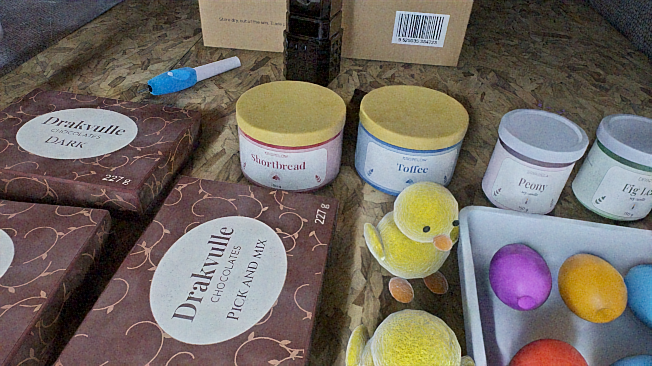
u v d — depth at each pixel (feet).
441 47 2.359
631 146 1.347
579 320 1.173
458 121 1.481
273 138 1.373
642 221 1.512
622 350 1.110
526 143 1.331
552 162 1.325
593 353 1.099
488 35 2.843
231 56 2.375
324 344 1.089
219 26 2.377
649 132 1.433
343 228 1.406
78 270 1.086
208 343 0.920
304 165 1.441
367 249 1.342
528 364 0.885
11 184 1.349
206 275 1.056
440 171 1.491
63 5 2.800
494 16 3.150
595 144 1.481
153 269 1.061
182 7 2.937
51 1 2.845
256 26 2.362
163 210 1.221
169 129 1.536
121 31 2.561
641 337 1.142
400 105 1.546
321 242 1.160
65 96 1.672
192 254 1.104
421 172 1.467
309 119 1.439
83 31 2.530
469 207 1.292
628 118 1.497
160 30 2.605
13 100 1.901
